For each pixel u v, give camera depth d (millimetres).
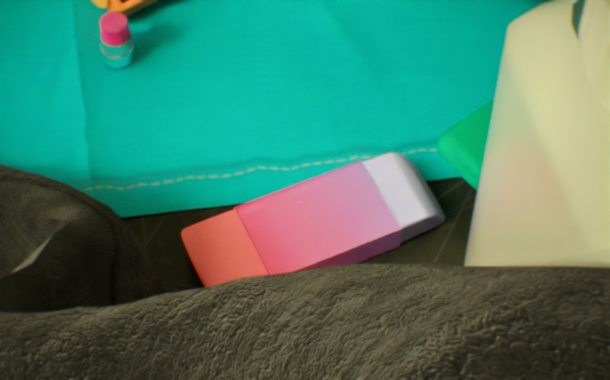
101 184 377
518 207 300
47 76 396
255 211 364
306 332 246
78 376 278
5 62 399
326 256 358
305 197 366
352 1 412
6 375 283
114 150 383
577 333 208
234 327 265
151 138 386
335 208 365
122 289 327
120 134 386
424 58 401
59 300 310
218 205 374
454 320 216
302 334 246
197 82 396
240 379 257
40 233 327
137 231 371
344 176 369
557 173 274
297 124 388
